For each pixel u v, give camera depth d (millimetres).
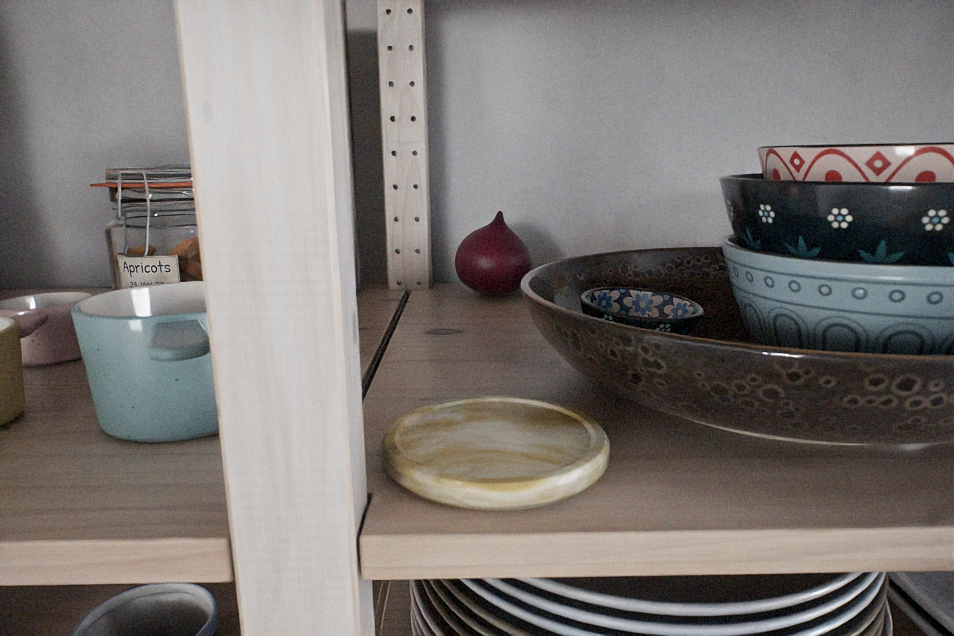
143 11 678
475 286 634
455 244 733
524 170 715
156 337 280
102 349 310
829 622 299
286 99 206
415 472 267
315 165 211
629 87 697
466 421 318
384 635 427
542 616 306
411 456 282
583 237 732
